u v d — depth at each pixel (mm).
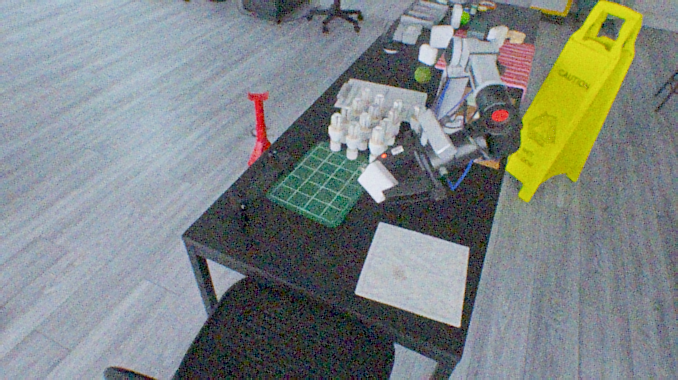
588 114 1956
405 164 1191
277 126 2579
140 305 1617
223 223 983
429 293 870
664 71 3518
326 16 4013
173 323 1569
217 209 1016
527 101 2997
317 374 999
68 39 3317
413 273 905
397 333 811
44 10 3725
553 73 1959
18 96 2663
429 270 914
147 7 3920
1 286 1644
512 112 642
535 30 2038
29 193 2030
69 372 1415
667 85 3322
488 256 1901
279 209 1028
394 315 828
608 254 1952
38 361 1436
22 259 1743
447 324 820
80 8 3808
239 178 1105
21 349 1464
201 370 974
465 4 2268
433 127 639
